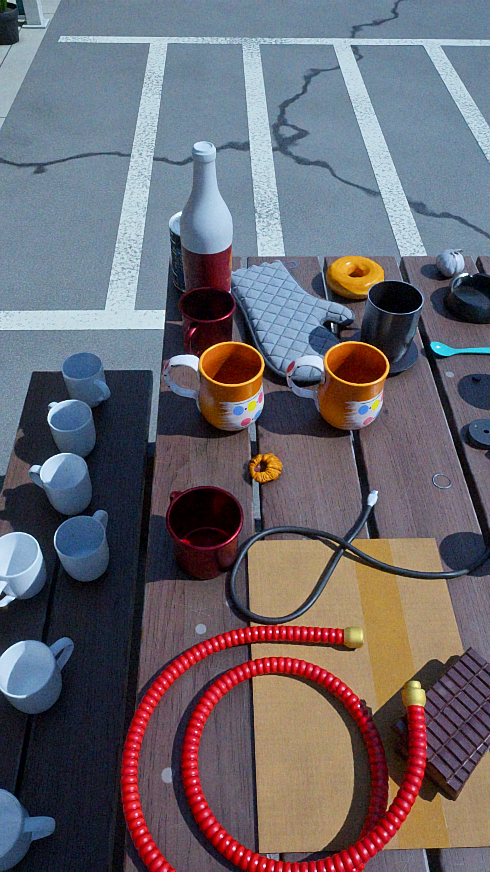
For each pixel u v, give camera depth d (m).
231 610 0.776
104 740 0.953
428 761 0.632
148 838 0.610
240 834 0.626
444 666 0.732
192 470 0.911
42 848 0.864
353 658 0.736
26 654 0.974
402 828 0.628
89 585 1.114
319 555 0.821
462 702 0.667
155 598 0.784
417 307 1.005
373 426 0.970
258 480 0.887
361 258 1.185
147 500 1.526
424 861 0.614
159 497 0.880
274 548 0.827
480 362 1.065
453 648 0.745
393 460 0.928
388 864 0.612
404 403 1.002
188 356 0.901
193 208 0.980
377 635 0.754
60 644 0.960
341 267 1.170
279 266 1.182
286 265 1.231
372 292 1.009
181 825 0.630
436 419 0.981
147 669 0.728
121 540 1.173
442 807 0.640
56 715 0.975
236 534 0.751
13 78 3.546
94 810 0.894
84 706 0.984
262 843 0.618
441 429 0.968
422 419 0.981
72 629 1.062
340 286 1.147
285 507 0.873
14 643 1.045
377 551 0.826
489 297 1.167
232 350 0.936
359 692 0.711
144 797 0.645
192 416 0.977
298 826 0.627
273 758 0.666
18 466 1.278
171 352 1.068
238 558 0.811
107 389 1.315
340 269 1.165
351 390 0.886
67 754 0.940
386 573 0.806
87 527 1.113
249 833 0.627
